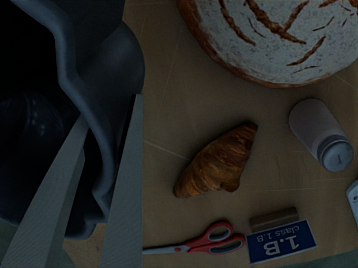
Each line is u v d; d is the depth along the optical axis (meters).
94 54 0.116
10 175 0.253
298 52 0.263
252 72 0.299
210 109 0.391
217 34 0.276
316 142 0.310
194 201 0.465
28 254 0.076
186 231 0.498
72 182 0.098
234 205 0.465
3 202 0.239
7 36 0.164
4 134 0.273
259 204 0.461
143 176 0.449
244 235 0.495
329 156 0.288
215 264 0.536
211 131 0.406
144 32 0.350
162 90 0.383
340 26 0.240
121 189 0.095
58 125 0.259
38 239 0.080
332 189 0.440
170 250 0.512
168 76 0.374
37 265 0.074
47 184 0.092
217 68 0.365
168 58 0.363
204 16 0.270
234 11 0.251
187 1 0.274
